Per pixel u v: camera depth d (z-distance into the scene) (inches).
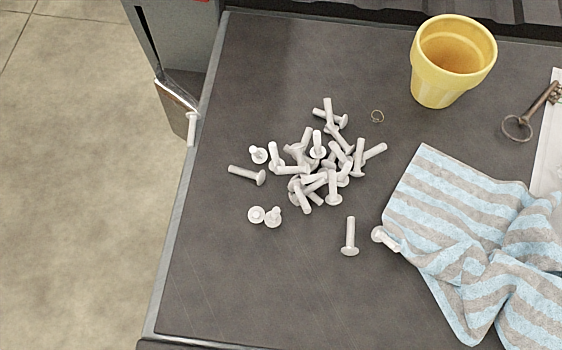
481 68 23.86
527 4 29.60
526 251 21.62
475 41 24.36
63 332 54.03
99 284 56.53
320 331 20.69
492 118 25.79
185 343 20.69
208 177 23.86
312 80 26.67
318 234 22.65
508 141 25.17
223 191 23.54
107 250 58.39
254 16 28.69
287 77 26.73
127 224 59.94
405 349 20.44
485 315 19.77
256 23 28.45
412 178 23.90
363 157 23.74
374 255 22.26
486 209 23.08
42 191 61.68
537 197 23.49
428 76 23.10
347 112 25.77
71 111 67.22
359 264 22.05
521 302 19.29
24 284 56.33
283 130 25.18
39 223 59.74
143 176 62.96
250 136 24.97
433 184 23.77
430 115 25.80
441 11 29.57
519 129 25.52
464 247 21.06
